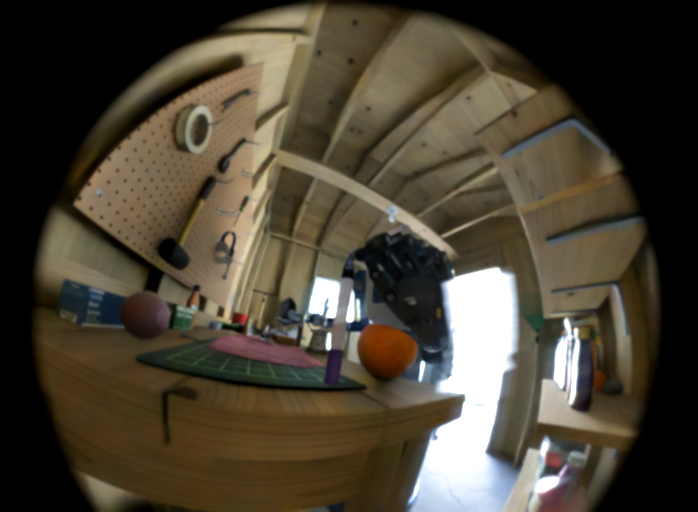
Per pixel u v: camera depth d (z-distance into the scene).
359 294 1.089
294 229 2.075
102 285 0.107
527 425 0.720
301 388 0.131
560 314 0.463
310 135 1.155
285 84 0.384
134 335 0.103
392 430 0.117
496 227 1.357
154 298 0.120
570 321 0.256
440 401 0.148
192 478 0.082
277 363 0.214
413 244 0.188
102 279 0.105
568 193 0.090
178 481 0.074
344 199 1.777
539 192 0.282
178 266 0.311
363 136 1.098
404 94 0.522
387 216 2.055
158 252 0.240
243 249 1.074
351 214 2.025
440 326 0.270
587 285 0.212
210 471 0.094
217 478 0.095
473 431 1.464
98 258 0.111
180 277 0.386
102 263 0.124
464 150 0.795
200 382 0.086
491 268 1.391
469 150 0.766
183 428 0.056
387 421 0.117
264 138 0.646
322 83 0.543
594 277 0.173
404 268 0.257
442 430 1.585
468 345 3.290
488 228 1.456
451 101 0.377
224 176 0.408
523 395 0.908
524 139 0.166
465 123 0.550
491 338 2.812
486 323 2.980
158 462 0.069
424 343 0.310
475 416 1.942
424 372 1.430
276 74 0.274
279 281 2.135
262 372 0.148
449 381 1.374
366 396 0.149
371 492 0.144
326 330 0.456
